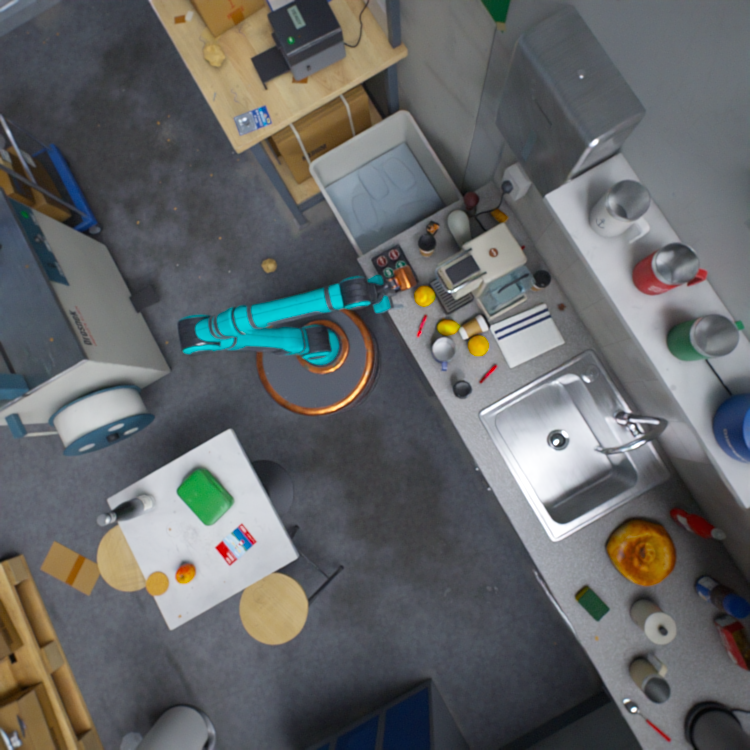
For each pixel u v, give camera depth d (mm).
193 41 1823
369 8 1777
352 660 2462
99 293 2277
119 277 2574
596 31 889
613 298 978
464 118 1653
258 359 2176
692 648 1522
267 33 1806
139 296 2539
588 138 887
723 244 883
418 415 2543
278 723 2460
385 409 2557
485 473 1609
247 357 2631
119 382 2290
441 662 2433
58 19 2882
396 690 2436
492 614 2435
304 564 2518
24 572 2577
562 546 1573
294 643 2488
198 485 1766
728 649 1491
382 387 2568
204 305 2672
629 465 1610
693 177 863
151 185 2753
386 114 2563
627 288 978
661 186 950
